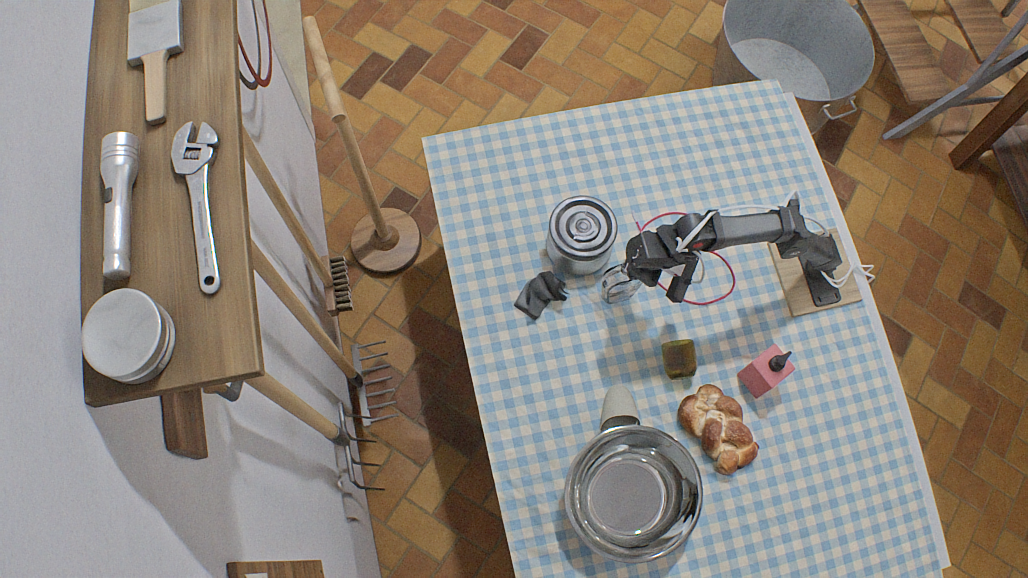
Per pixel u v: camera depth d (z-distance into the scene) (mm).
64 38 805
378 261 2606
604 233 1789
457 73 2901
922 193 2728
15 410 600
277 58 2299
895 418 1757
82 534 668
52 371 682
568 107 2847
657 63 2908
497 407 1787
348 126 1911
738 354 1816
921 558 1648
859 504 1696
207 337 754
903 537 1666
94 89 853
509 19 2981
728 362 1811
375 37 2964
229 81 849
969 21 2399
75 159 809
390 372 2544
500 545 2367
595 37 2948
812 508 1697
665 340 1830
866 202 2717
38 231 699
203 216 785
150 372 726
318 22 2997
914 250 2655
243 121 1715
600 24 2969
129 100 846
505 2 3009
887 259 2644
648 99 2038
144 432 877
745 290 1866
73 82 823
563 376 1807
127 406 844
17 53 686
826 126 2818
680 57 2917
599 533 1674
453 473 2440
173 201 802
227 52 862
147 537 814
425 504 2411
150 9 870
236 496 1170
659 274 1606
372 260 2608
